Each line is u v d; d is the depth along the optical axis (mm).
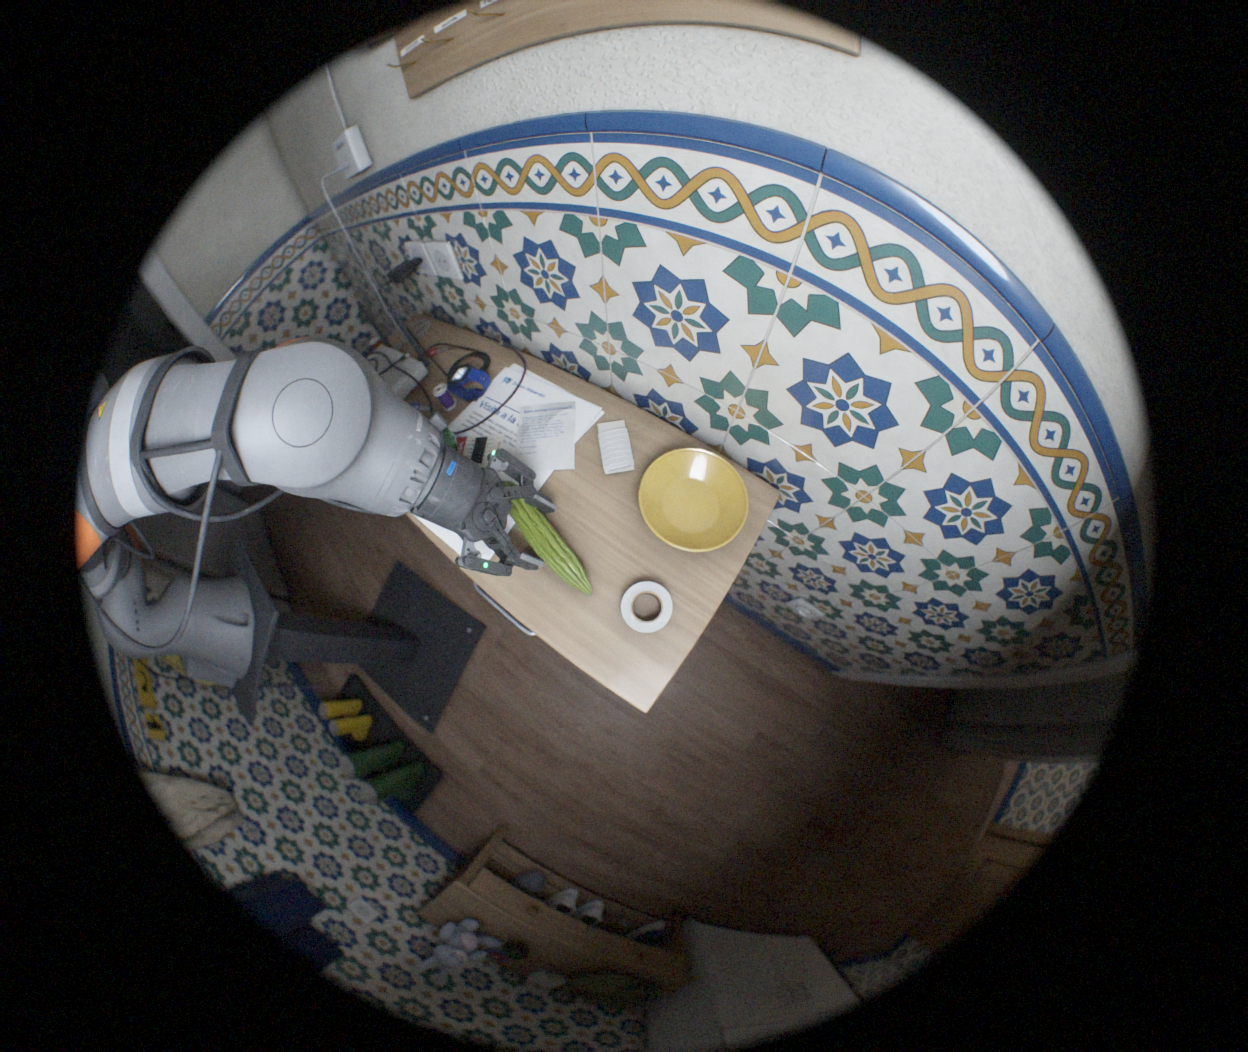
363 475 207
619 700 1063
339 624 761
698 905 707
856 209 115
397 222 361
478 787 945
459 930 344
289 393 122
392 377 516
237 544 443
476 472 301
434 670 1095
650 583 385
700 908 698
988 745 519
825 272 177
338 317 784
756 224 177
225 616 317
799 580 652
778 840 808
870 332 192
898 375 201
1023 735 351
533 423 487
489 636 1151
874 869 622
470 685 1088
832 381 261
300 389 127
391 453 218
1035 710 345
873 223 115
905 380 199
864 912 473
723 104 89
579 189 219
